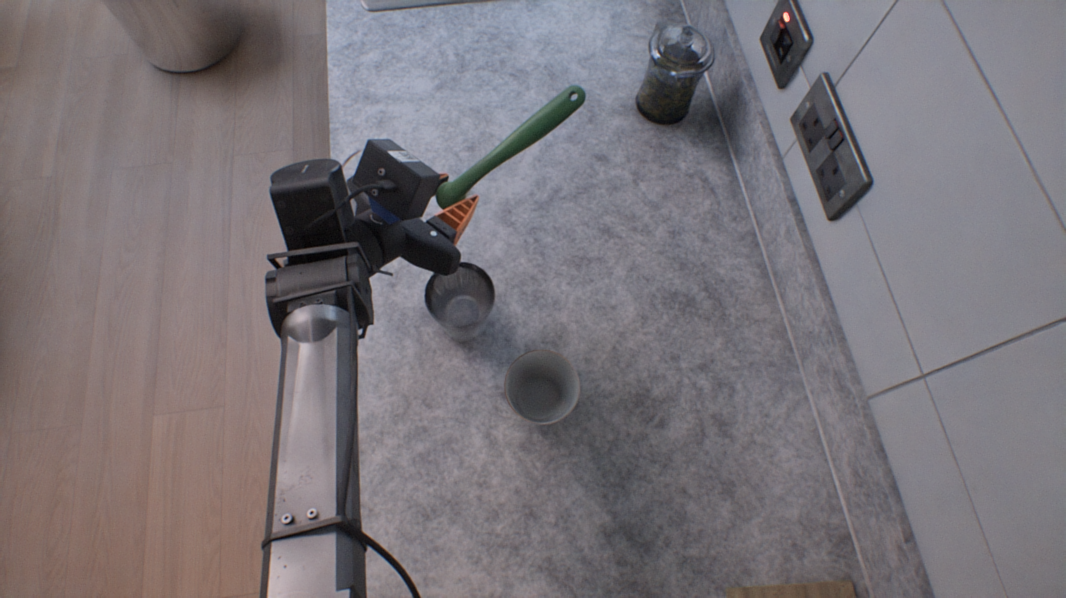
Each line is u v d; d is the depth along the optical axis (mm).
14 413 1646
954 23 507
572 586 699
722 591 700
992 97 479
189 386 1686
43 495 1569
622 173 908
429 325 813
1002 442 509
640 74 979
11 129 1992
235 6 2209
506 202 885
